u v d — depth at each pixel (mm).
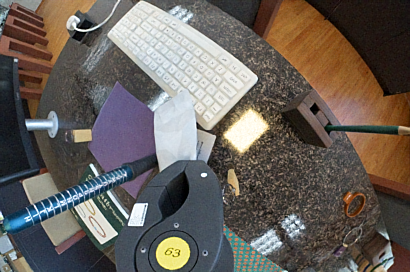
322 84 843
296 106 165
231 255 64
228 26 225
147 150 267
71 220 423
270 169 234
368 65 721
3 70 134
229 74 213
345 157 208
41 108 343
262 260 247
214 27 229
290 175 229
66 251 761
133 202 285
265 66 222
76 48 291
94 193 104
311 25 803
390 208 184
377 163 781
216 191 95
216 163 248
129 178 159
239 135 239
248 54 225
